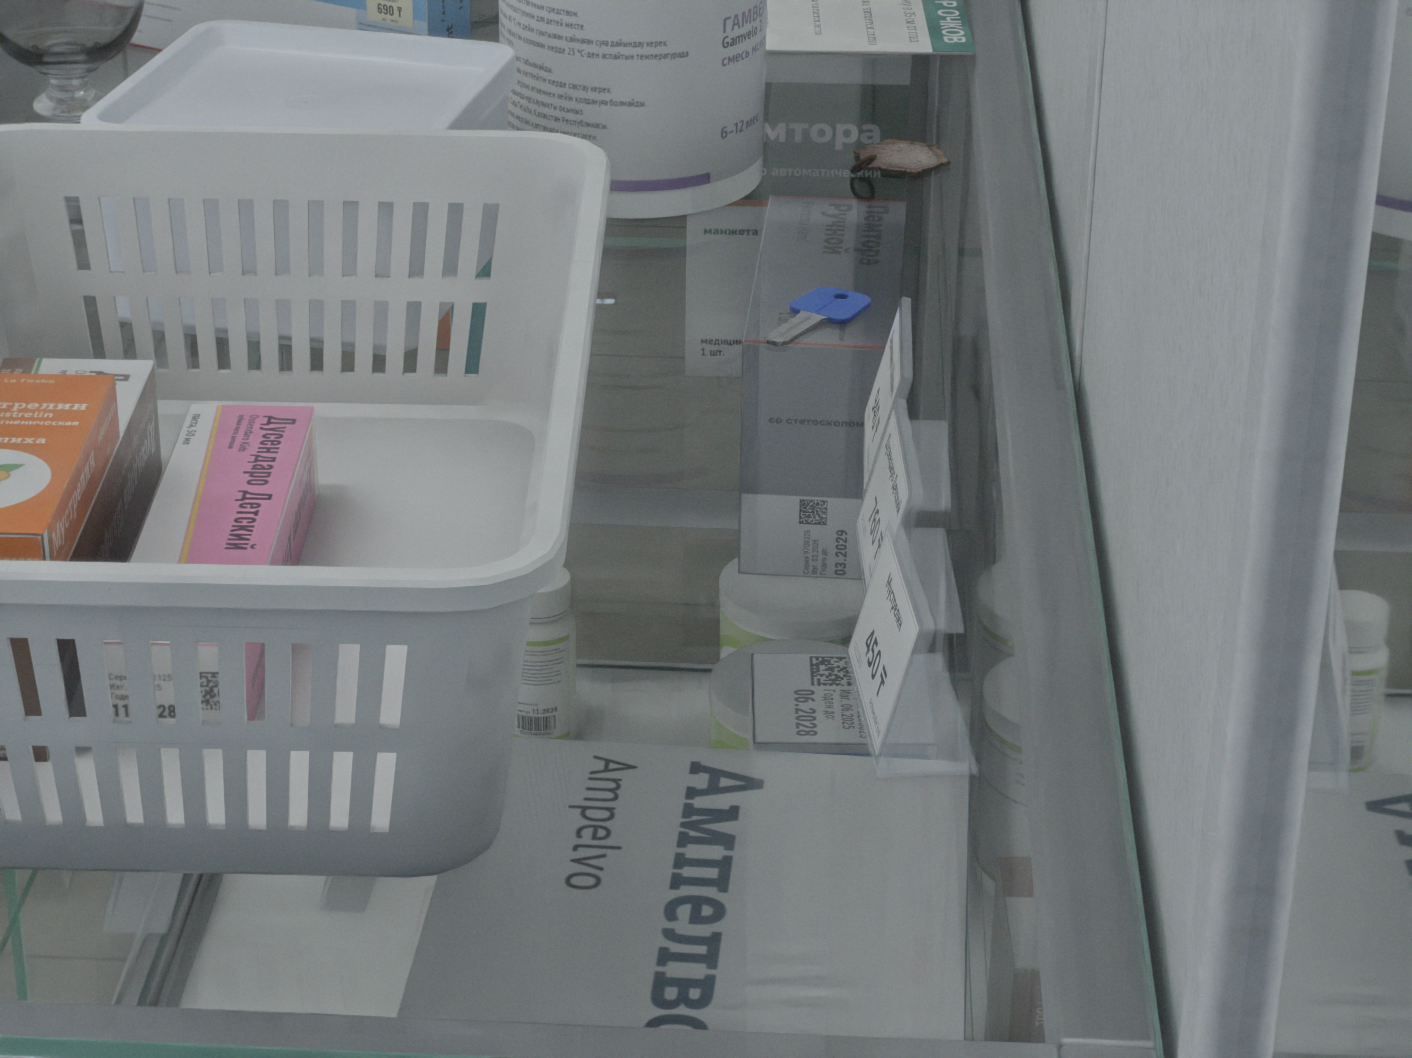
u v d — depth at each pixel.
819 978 0.829
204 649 0.761
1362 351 0.427
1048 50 1.228
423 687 0.689
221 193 0.925
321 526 0.878
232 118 1.002
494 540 0.872
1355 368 0.432
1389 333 0.407
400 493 0.898
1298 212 0.458
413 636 0.681
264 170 0.922
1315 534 0.462
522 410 0.943
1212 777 0.519
